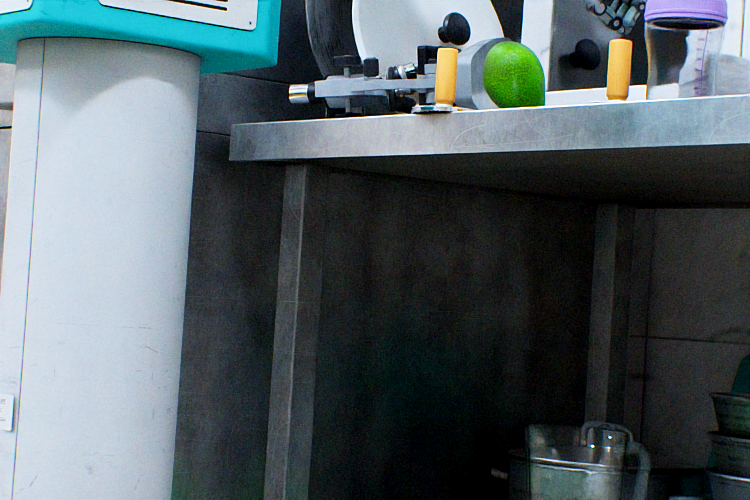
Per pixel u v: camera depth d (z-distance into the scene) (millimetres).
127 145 1671
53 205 1668
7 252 1707
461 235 2540
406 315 2476
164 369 1703
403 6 2236
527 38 2316
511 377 2608
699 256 2618
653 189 2373
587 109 1795
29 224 1680
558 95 2267
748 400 2048
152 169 1684
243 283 2296
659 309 2665
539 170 2181
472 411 2559
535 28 2306
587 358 2711
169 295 1705
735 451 2069
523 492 2296
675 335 2640
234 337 2288
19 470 1667
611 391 2597
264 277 2317
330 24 2261
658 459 2298
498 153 1899
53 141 1672
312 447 2373
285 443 2219
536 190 2523
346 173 2347
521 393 2622
